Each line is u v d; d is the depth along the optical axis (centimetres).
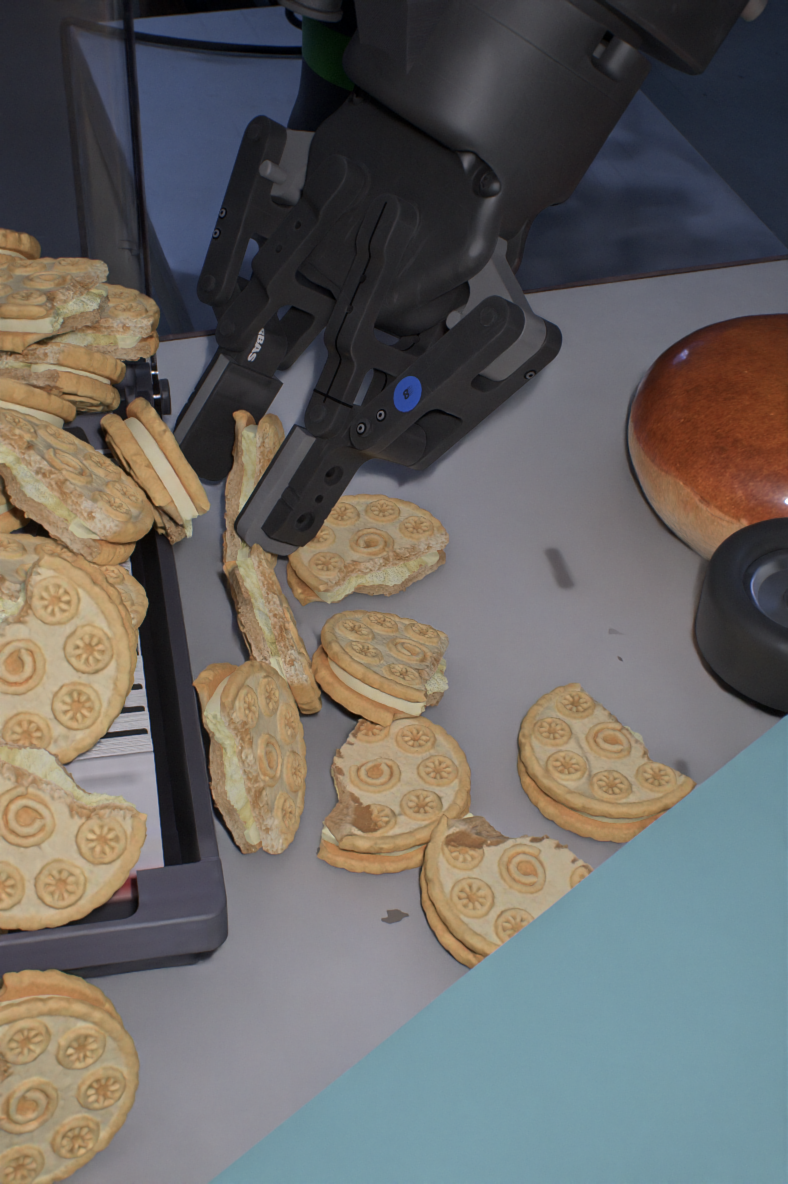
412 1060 32.7
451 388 45.8
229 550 51.1
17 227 218.6
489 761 47.2
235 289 52.4
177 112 105.3
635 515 55.6
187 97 106.9
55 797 36.5
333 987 41.4
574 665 50.2
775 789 38.3
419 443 47.8
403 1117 31.8
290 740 44.5
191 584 52.3
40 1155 36.5
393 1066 32.6
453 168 46.7
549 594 52.5
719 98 253.4
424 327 48.7
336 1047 40.1
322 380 48.5
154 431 43.0
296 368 61.3
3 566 39.5
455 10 44.4
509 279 46.3
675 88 255.5
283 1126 31.6
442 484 56.5
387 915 43.1
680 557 54.0
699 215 97.7
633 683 49.7
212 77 109.2
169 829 44.5
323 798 46.0
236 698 42.1
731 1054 33.0
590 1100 32.2
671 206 98.4
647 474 52.7
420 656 47.1
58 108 244.1
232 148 102.0
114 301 49.9
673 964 34.6
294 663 45.5
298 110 98.6
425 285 46.9
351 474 49.6
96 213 120.4
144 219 49.4
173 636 44.5
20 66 253.9
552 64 44.6
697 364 53.2
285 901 43.3
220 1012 40.8
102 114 106.1
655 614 52.0
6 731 37.4
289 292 50.6
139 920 37.0
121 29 112.7
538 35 44.2
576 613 51.9
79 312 46.7
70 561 40.6
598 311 64.8
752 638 45.0
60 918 36.7
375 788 44.4
